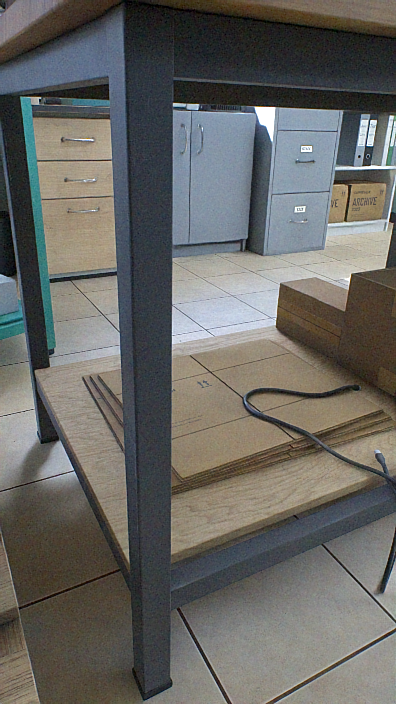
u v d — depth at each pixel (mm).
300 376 1068
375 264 2806
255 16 389
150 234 420
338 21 399
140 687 680
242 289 2326
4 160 936
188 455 807
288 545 704
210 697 682
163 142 395
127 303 448
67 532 944
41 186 2109
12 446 1183
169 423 509
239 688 694
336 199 3370
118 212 427
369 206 3531
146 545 562
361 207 3501
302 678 709
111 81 388
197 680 702
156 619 622
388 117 3314
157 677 670
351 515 752
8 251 2353
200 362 1116
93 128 2117
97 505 748
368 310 1061
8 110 898
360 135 3247
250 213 2935
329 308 1170
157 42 364
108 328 1856
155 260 431
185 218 2706
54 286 2291
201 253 2888
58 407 970
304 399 980
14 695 541
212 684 698
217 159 2660
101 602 810
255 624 782
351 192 3410
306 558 903
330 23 408
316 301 1207
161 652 653
